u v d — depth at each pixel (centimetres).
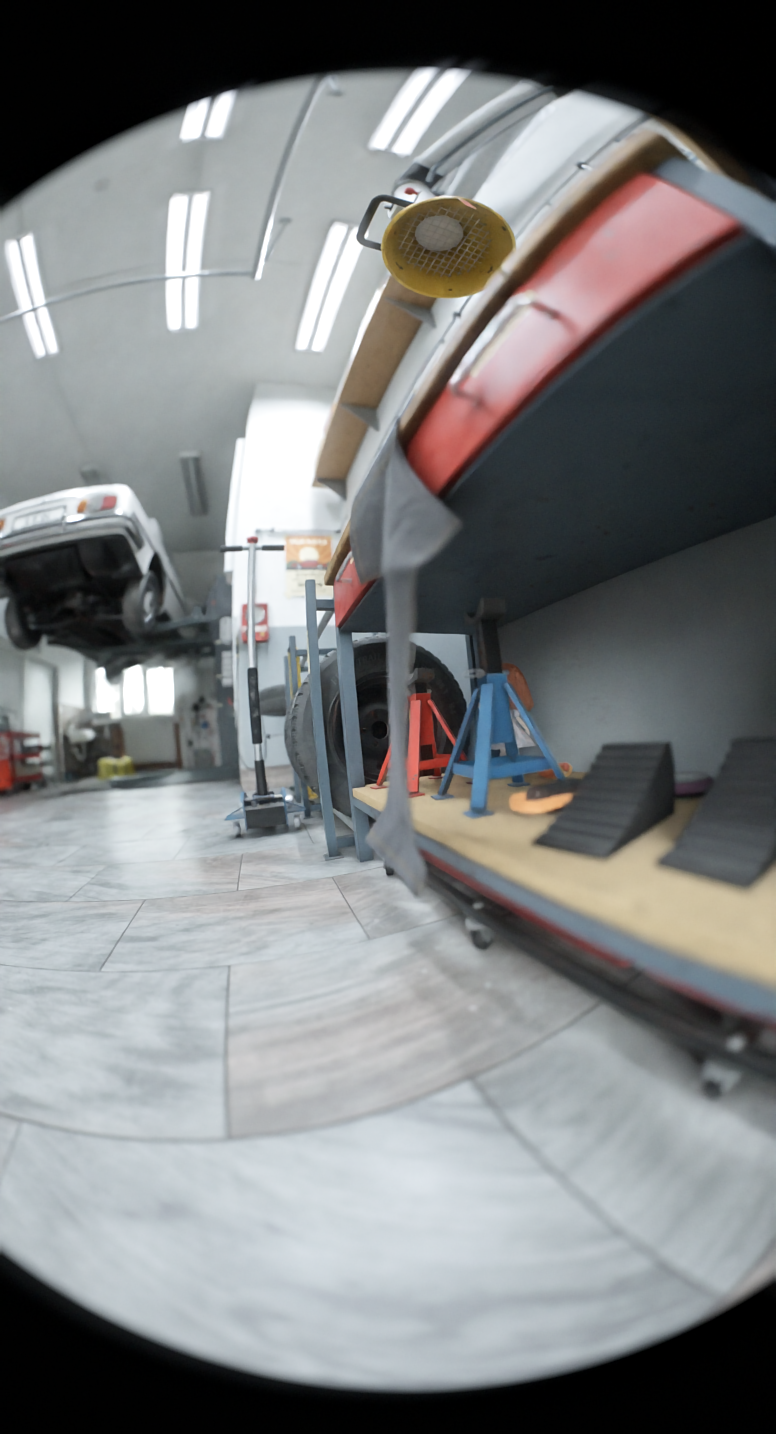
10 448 177.0
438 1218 10.7
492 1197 12.2
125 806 213.5
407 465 42.4
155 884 81.5
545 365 20.6
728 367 13.2
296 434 287.7
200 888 81.3
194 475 392.8
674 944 18.4
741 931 14.8
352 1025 36.6
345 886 83.6
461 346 28.4
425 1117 22.0
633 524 46.0
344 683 100.5
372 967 49.8
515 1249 6.8
